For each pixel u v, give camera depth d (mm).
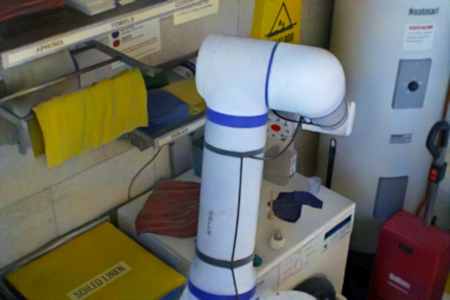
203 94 1363
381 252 2502
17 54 1403
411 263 2417
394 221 2469
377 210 2780
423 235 2403
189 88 1976
